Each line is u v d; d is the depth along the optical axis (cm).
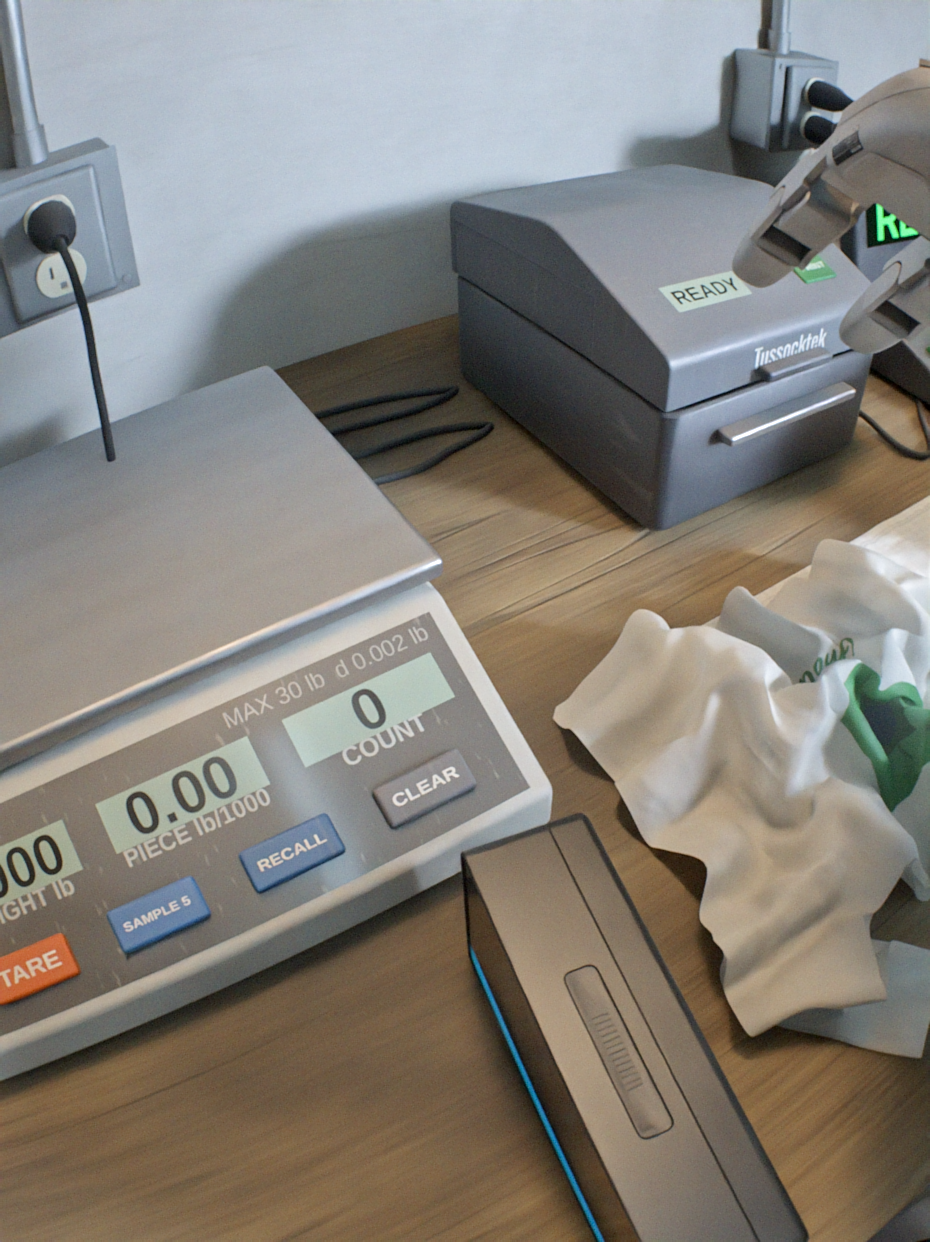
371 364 69.6
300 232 63.8
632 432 50.3
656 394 46.9
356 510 41.9
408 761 36.4
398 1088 31.1
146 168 53.8
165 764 34.2
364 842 34.7
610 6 63.4
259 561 39.5
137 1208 26.4
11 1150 27.4
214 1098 30.4
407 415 63.6
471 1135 29.6
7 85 42.6
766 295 49.2
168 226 57.6
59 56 44.7
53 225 43.4
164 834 33.1
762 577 51.3
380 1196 27.7
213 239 60.3
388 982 34.5
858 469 59.2
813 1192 26.7
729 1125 21.5
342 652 37.8
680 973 34.4
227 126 55.0
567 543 53.7
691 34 69.0
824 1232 25.3
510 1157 28.9
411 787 35.5
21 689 34.1
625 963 25.6
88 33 44.8
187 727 35.1
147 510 42.4
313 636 38.2
